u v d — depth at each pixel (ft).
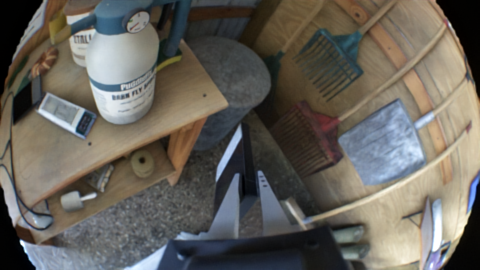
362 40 2.414
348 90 3.049
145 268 2.491
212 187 4.054
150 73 0.897
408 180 2.226
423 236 1.708
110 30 0.548
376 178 2.872
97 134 1.011
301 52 3.117
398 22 1.701
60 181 0.789
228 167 0.830
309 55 3.341
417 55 1.567
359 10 2.027
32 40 0.665
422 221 1.809
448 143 1.638
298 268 0.173
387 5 1.540
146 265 2.525
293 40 3.163
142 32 0.692
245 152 0.711
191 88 1.400
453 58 0.938
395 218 2.960
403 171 2.368
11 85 0.534
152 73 0.926
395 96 2.371
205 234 0.353
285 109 4.394
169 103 1.287
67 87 1.003
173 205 3.605
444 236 1.546
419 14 1.203
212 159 4.303
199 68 1.504
